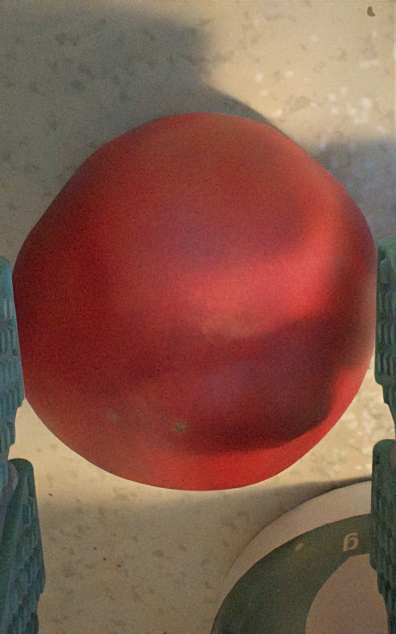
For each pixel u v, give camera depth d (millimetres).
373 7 239
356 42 243
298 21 243
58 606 329
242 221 219
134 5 245
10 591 170
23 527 184
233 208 220
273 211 222
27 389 237
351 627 260
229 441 226
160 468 232
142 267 217
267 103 252
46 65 254
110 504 310
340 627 261
